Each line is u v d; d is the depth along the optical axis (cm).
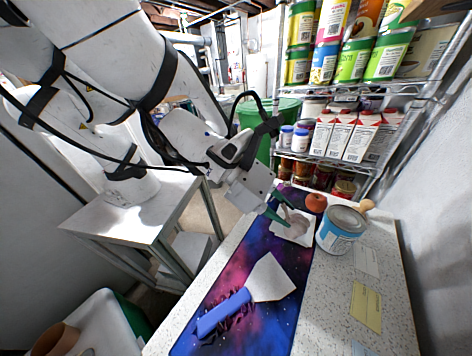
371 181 55.6
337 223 30.3
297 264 34.2
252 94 19.2
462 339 20.6
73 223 47.7
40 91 30.7
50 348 51.7
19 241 53.1
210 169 26.0
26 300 58.7
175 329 27.6
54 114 32.9
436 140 39.0
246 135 23.1
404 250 37.4
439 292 25.7
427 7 17.2
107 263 80.5
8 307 55.3
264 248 38.1
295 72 53.2
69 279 68.4
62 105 32.9
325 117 54.0
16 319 57.9
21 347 61.3
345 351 23.4
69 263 66.8
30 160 50.2
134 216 47.3
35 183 52.4
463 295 22.2
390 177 58.0
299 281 31.5
